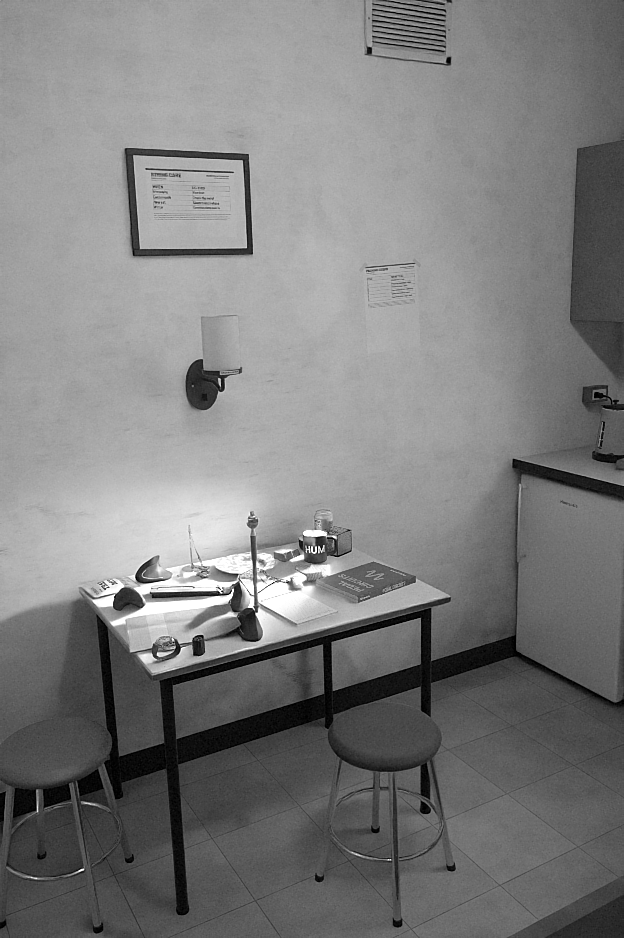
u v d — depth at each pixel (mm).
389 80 2854
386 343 3048
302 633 2226
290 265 2798
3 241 2343
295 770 2884
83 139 2398
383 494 3170
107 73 2397
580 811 2625
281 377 2860
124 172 2472
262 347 2803
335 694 3230
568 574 3307
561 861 2406
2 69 2262
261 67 2621
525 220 3266
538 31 3128
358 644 3245
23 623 2573
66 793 2746
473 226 3146
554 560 3364
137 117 2461
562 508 3286
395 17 2804
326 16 2697
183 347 2664
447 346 3190
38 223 2380
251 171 2668
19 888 2358
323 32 2702
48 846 2530
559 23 3170
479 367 3289
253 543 2319
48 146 2355
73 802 2156
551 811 2629
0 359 2397
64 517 2575
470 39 2986
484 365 3299
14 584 2537
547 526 3372
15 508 2496
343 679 3240
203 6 2497
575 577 3276
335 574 2596
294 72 2678
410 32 2854
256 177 2680
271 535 2957
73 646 2667
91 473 2592
